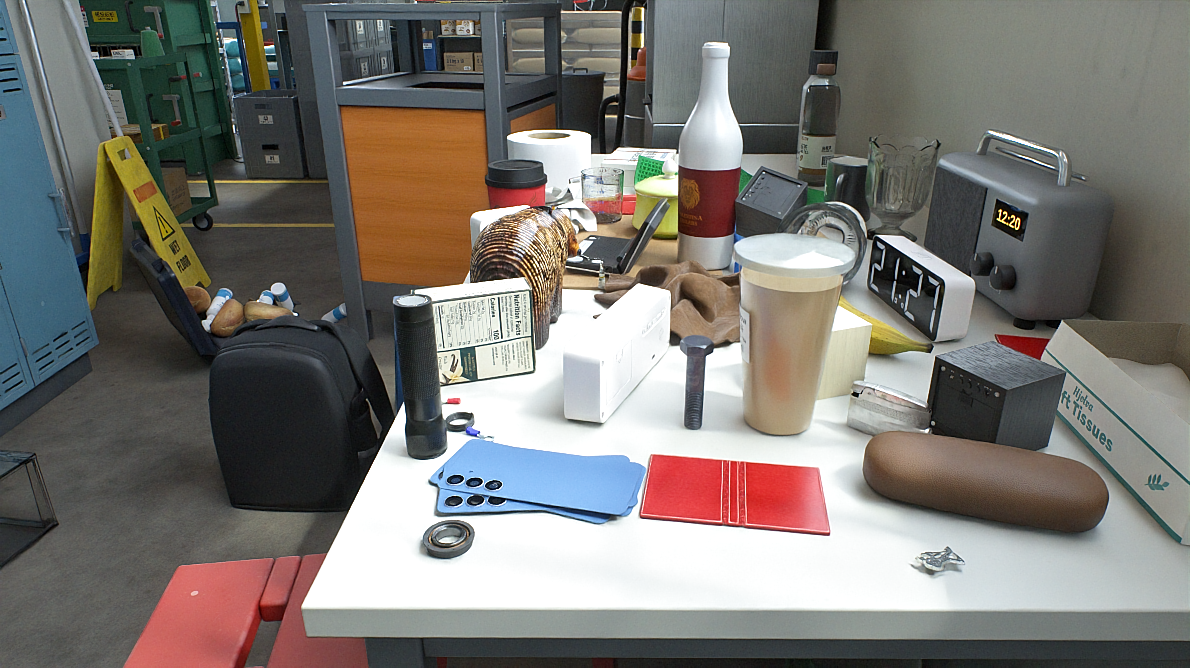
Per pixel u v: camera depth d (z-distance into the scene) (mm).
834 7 1960
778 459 627
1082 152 939
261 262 3496
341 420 1711
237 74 8257
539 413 697
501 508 560
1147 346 710
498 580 497
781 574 502
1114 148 880
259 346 1673
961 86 1259
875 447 579
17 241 2109
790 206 995
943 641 520
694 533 540
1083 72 937
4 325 2063
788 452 636
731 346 830
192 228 4016
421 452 623
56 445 2065
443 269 2505
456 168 2362
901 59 1515
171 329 2789
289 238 3845
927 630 479
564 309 929
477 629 481
